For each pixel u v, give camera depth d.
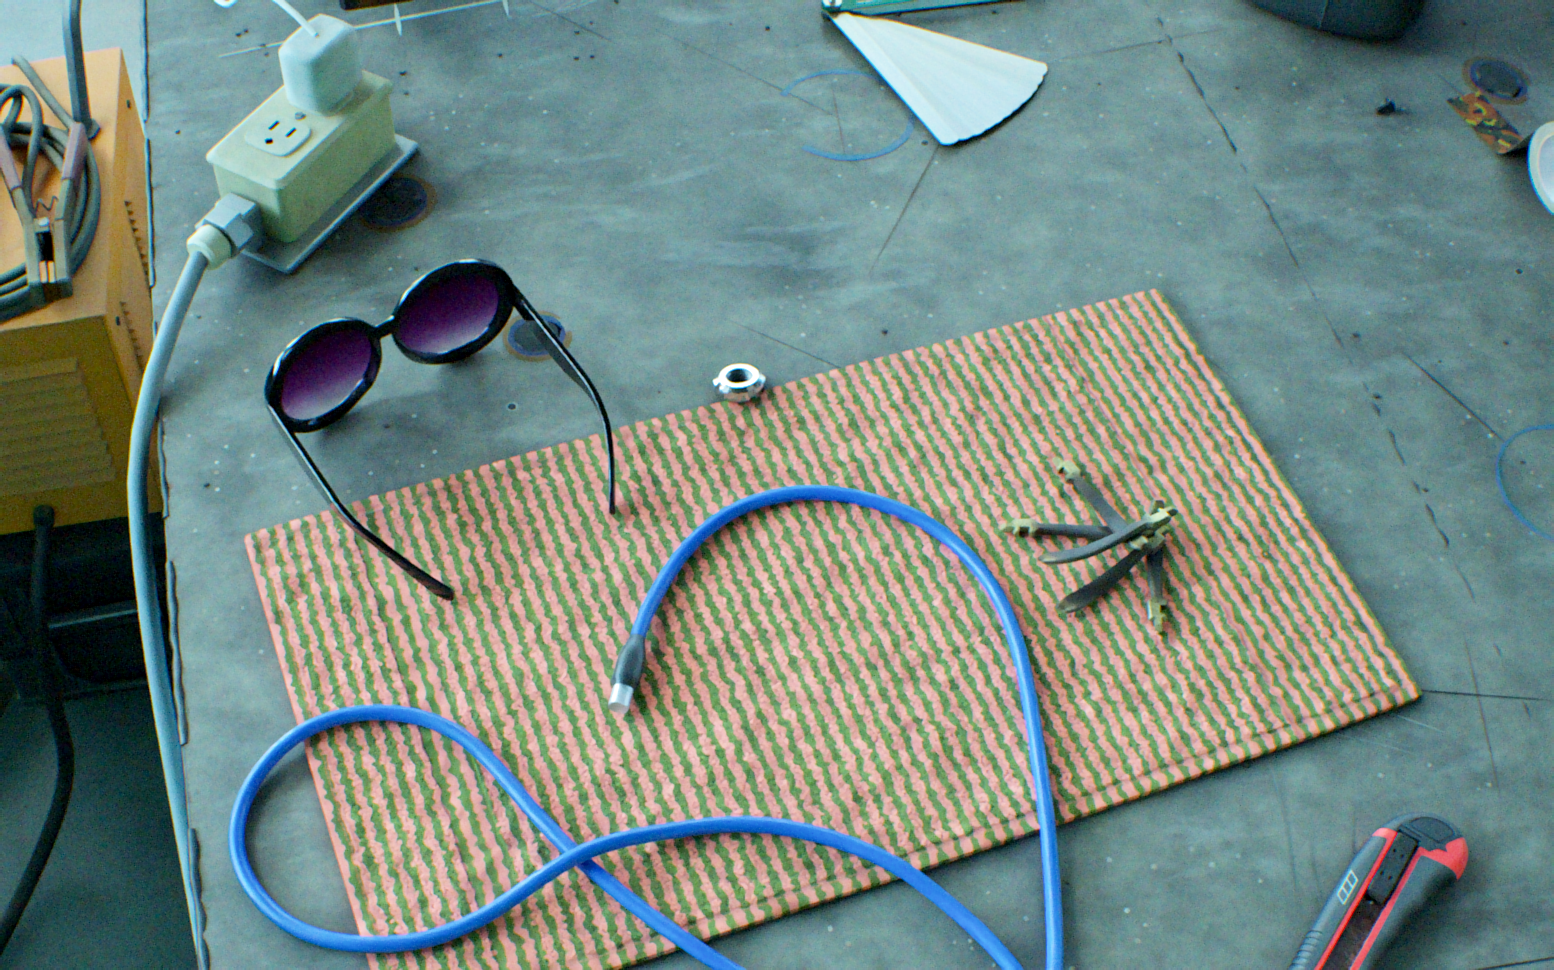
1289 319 1.056
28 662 1.902
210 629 0.938
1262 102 1.160
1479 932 0.850
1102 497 0.980
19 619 1.841
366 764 0.893
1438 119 1.158
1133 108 1.152
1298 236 1.093
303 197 1.059
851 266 1.073
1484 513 0.983
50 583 1.806
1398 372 1.036
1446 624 0.944
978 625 0.937
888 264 1.074
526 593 0.945
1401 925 0.837
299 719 0.906
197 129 1.139
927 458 0.993
